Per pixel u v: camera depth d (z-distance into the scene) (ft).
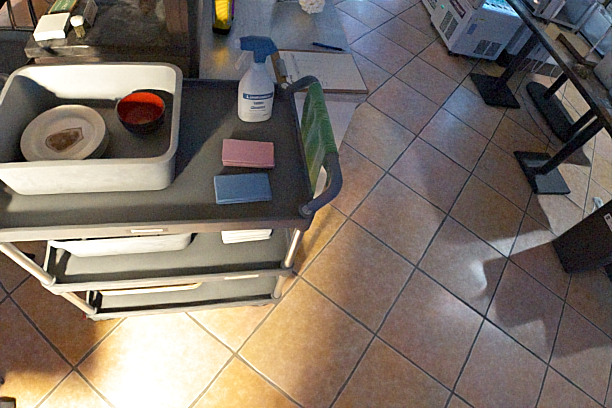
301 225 2.591
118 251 3.097
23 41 5.072
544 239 6.976
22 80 2.187
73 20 2.743
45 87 2.335
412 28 9.995
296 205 2.644
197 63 4.349
